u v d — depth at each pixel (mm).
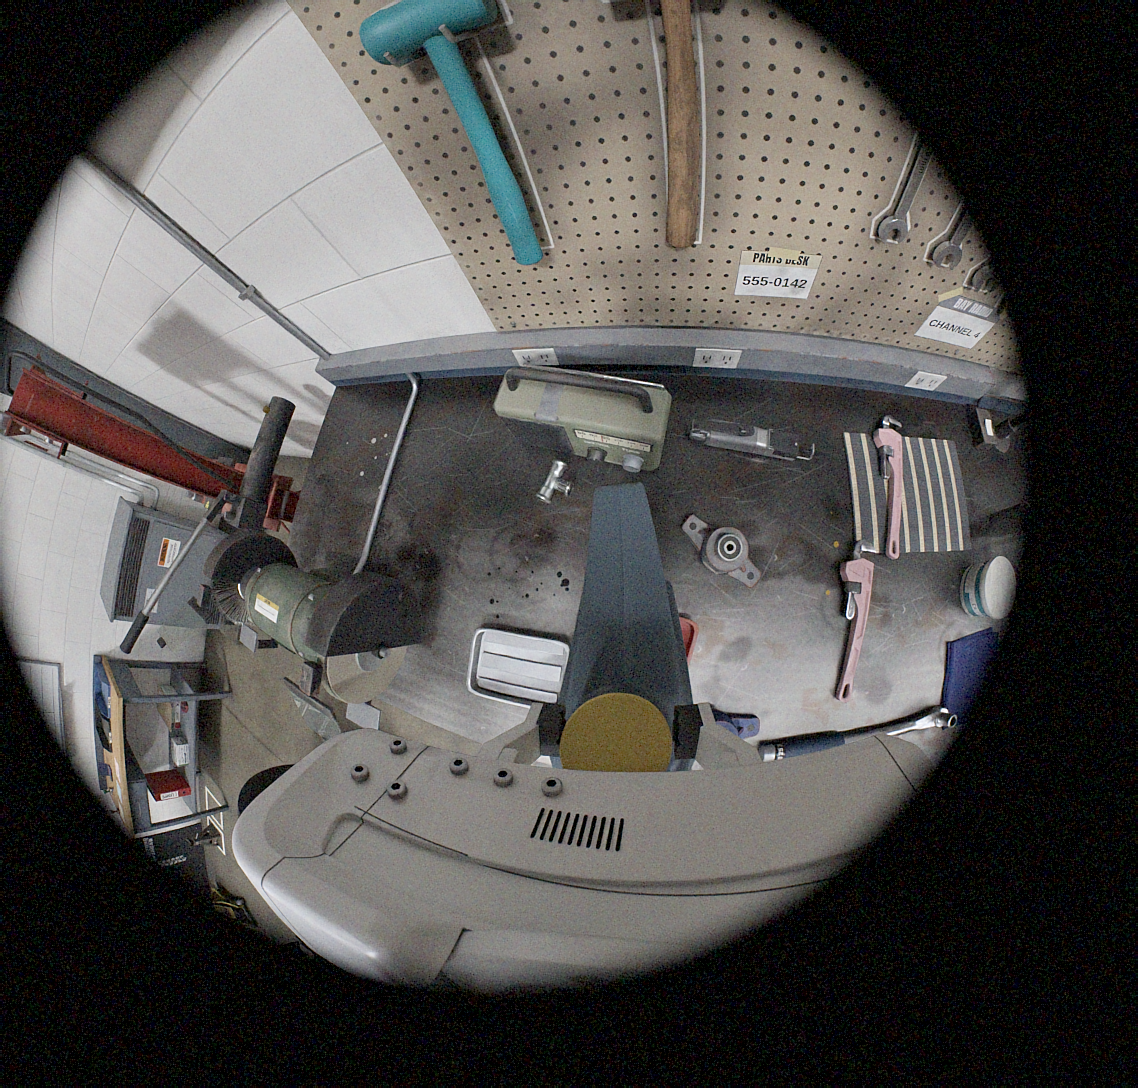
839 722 324
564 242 418
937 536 337
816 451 468
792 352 446
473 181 348
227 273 537
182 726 1544
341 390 969
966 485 326
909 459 400
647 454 514
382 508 768
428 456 770
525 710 523
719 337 499
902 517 382
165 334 817
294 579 534
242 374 1061
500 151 276
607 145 275
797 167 217
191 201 366
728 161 247
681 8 111
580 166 307
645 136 253
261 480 881
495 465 705
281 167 337
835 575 414
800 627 413
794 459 502
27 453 920
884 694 303
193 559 1702
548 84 223
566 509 625
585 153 290
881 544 389
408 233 460
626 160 286
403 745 93
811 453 492
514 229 357
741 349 482
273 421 918
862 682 331
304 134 293
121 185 275
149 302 644
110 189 285
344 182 371
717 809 54
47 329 774
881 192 184
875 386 454
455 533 684
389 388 893
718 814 53
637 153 275
